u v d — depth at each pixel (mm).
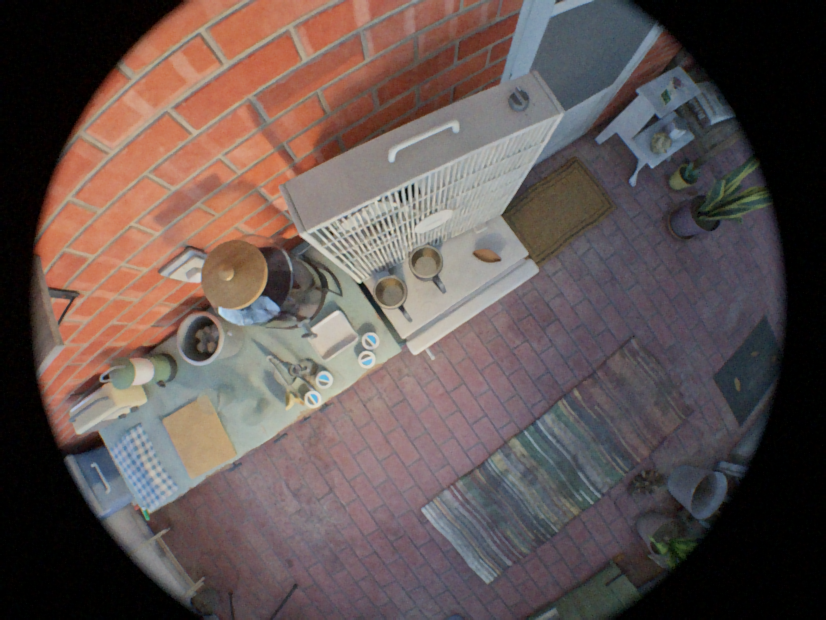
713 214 1524
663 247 1821
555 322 1810
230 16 348
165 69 356
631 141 1649
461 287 1010
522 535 1695
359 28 482
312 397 960
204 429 978
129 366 823
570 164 1887
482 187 719
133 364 835
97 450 1299
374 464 1779
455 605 1674
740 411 1691
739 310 1760
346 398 1822
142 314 819
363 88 608
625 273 1817
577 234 1843
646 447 1706
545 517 1699
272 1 362
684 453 1697
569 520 1689
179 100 412
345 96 601
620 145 1895
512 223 1868
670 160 1872
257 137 562
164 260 692
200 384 998
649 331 1779
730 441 1683
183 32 327
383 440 1791
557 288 1828
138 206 521
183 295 869
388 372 1828
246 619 1708
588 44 929
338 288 1007
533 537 1689
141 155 442
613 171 1883
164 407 996
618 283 1815
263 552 1755
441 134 531
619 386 1752
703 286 1786
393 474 1769
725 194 1457
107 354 857
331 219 527
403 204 612
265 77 464
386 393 1814
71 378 818
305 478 1788
